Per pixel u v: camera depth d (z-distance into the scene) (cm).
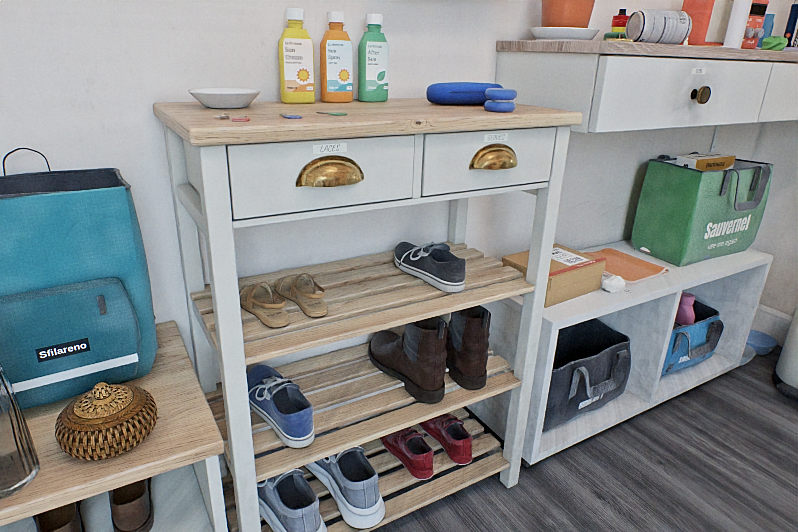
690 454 136.9
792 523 117.1
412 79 109.8
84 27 78.9
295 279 93.6
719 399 159.6
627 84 99.5
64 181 79.2
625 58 96.9
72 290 69.3
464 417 137.7
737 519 117.8
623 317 151.1
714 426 147.7
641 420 149.3
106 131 85.0
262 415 98.4
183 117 70.0
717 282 171.1
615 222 161.3
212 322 87.0
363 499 101.9
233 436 80.2
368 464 108.1
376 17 93.7
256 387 100.0
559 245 136.8
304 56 89.2
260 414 98.9
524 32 120.2
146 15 82.4
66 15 77.4
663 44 100.4
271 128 66.0
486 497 121.6
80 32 78.9
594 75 97.4
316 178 70.9
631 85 100.1
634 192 161.1
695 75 109.0
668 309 138.4
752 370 175.3
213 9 86.9
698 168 149.6
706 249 146.8
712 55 109.0
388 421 99.6
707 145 172.6
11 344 66.2
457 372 110.5
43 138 81.0
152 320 81.2
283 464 88.5
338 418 100.0
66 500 62.1
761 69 120.6
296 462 89.1
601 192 153.1
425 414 101.9
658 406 155.5
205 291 97.9
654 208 147.6
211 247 68.7
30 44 76.4
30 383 68.8
